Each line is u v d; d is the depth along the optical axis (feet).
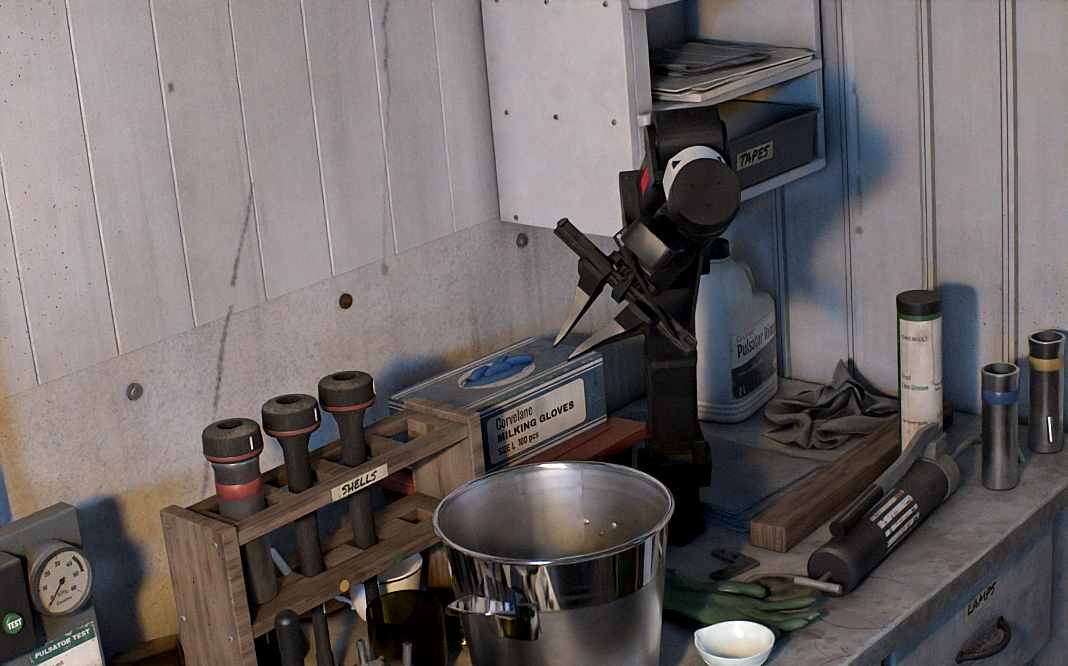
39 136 5.627
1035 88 7.102
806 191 8.015
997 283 7.480
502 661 5.340
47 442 5.820
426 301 7.101
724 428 7.784
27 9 5.523
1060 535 7.345
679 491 6.680
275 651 5.984
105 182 5.847
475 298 7.318
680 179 5.156
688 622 6.100
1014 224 7.333
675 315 6.255
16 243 5.619
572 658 5.265
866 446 7.181
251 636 5.373
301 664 4.880
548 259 7.633
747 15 7.824
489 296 7.381
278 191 6.430
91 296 5.871
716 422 7.860
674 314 6.253
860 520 6.331
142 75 5.900
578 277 7.804
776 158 7.433
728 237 8.391
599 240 7.878
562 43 6.844
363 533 5.868
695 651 5.899
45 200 5.680
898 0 7.414
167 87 5.985
